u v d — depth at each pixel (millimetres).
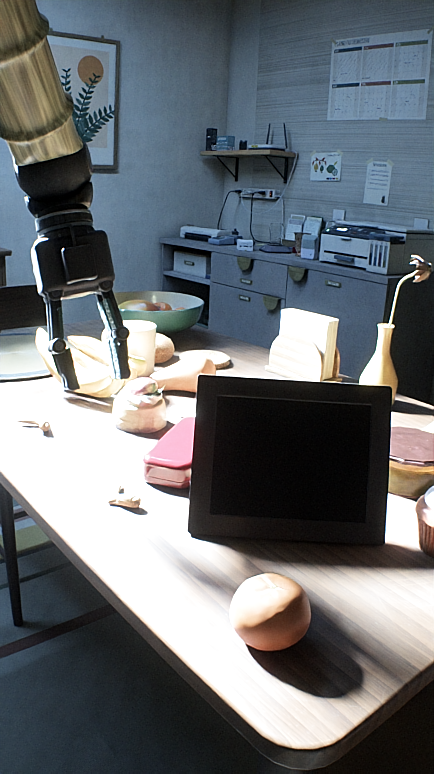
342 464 613
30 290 1705
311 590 531
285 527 606
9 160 2829
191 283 3715
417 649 456
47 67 509
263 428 622
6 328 1699
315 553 587
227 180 3663
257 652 454
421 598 519
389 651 454
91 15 2838
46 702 1252
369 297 2399
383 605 510
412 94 2555
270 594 447
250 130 3423
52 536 623
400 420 941
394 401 1002
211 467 617
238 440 621
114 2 2888
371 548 597
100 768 1097
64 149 588
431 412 981
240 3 3269
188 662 443
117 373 663
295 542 605
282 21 3056
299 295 2704
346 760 650
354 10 2686
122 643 1454
